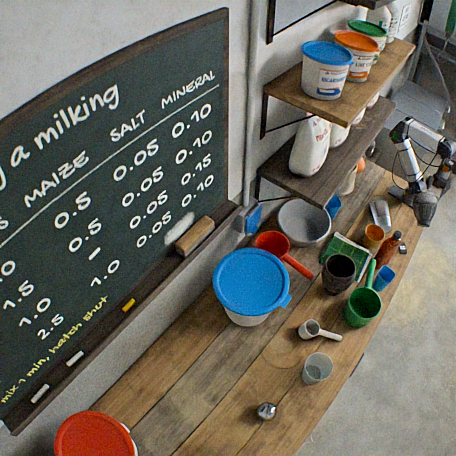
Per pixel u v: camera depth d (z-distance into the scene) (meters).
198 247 0.909
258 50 0.767
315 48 0.789
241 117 0.875
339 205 1.426
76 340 0.736
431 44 2.572
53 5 0.337
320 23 0.942
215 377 1.083
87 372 0.882
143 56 0.495
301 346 1.146
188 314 1.224
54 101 0.412
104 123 0.509
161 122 0.618
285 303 1.044
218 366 1.107
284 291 1.060
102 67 0.446
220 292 1.061
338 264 1.245
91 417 0.817
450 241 2.428
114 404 1.012
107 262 0.699
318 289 1.282
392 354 1.911
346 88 0.874
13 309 0.523
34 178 0.448
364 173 1.664
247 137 0.930
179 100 0.624
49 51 0.375
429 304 2.106
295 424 0.977
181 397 1.038
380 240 1.336
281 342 1.158
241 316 1.077
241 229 1.194
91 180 0.549
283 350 1.139
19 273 0.503
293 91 0.851
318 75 0.775
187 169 0.771
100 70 0.446
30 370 0.633
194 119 0.694
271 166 1.122
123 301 0.825
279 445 0.935
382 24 0.976
